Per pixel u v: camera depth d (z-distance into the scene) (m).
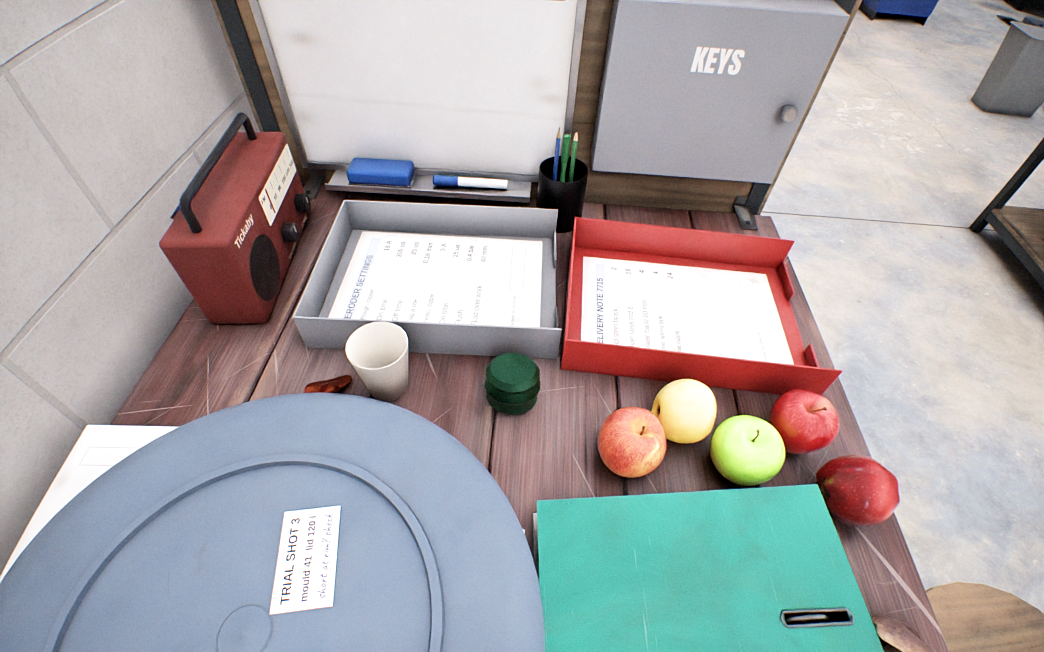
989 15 4.655
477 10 0.700
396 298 0.726
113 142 0.598
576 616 0.445
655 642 0.426
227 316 0.686
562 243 0.841
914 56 3.789
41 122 0.505
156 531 0.438
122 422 0.598
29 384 0.515
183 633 0.387
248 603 0.403
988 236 2.329
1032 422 1.661
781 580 0.446
